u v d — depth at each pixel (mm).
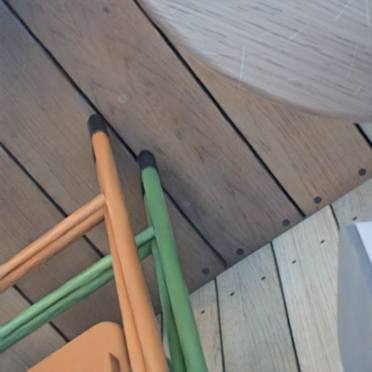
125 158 1300
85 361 1015
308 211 1340
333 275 1175
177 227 1350
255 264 1328
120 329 1019
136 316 966
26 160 1300
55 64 1242
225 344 1213
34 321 1235
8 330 1206
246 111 1271
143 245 1154
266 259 1319
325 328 1098
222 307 1293
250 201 1332
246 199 1331
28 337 1433
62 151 1295
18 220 1342
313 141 1292
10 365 1456
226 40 466
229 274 1355
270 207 1337
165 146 1293
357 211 1259
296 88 477
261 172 1312
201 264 1378
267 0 458
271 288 1248
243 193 1326
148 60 1237
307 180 1318
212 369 1188
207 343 1245
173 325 1043
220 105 1267
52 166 1305
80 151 1295
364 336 109
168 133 1284
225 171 1311
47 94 1257
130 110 1269
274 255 1326
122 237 1052
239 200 1331
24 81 1249
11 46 1227
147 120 1275
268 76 474
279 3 459
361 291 109
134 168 1307
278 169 1310
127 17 1211
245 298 1272
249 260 1349
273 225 1350
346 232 117
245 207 1336
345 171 1312
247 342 1183
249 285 1293
